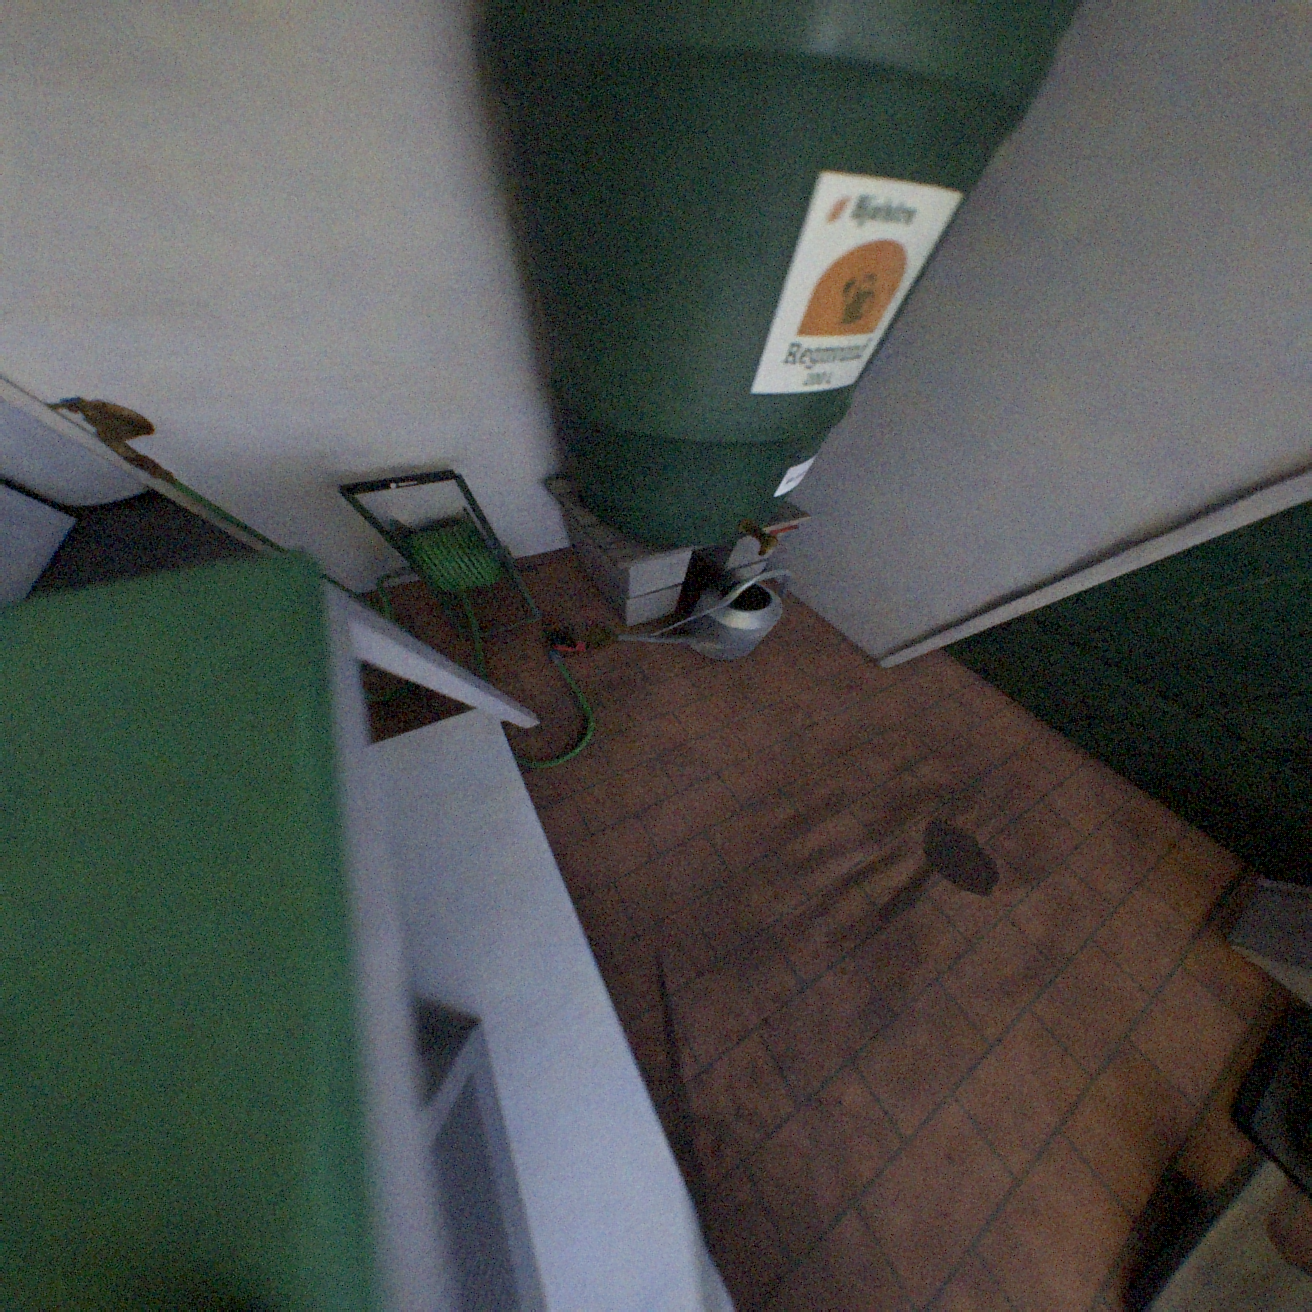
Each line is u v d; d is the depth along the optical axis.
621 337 0.397
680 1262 0.311
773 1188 0.454
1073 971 0.607
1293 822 0.633
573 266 0.366
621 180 0.291
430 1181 0.114
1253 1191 0.440
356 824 0.165
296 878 0.123
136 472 0.626
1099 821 0.771
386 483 0.676
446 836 0.512
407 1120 0.118
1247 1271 0.412
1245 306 0.364
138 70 0.358
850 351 0.417
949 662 1.044
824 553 1.001
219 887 0.120
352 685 0.222
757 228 0.298
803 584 1.139
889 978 0.589
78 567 1.110
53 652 0.176
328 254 0.507
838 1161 0.470
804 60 0.225
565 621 1.070
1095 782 0.828
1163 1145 0.493
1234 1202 0.437
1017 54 0.244
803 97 0.240
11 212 0.394
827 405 0.488
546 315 0.458
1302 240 0.329
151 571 1.115
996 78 0.249
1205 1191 0.456
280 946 0.112
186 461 0.647
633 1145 0.350
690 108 0.249
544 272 0.404
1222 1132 0.503
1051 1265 0.430
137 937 0.111
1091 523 0.532
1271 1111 0.515
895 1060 0.531
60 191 0.395
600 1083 0.373
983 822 0.757
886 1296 0.412
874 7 0.210
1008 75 0.252
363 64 0.400
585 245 0.342
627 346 0.403
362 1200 0.090
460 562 0.823
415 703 0.868
